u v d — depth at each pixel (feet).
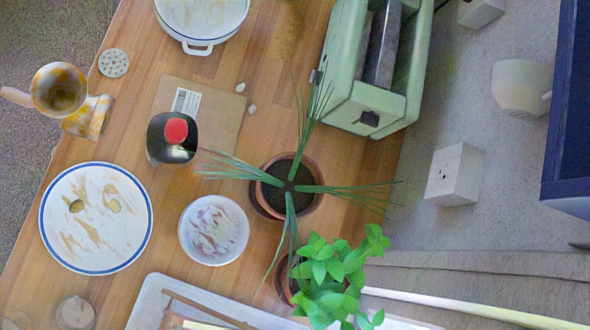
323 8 3.484
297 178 2.844
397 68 2.935
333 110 2.943
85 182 3.103
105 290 2.988
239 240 2.869
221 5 3.479
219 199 2.911
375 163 3.164
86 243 3.007
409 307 2.597
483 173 2.182
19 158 5.995
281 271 2.959
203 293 2.945
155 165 3.069
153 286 2.979
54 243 2.982
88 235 3.020
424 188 2.701
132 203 3.055
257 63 3.376
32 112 6.152
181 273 3.007
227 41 3.425
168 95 3.314
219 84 3.340
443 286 1.947
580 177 1.234
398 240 2.772
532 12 2.188
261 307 2.933
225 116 3.266
